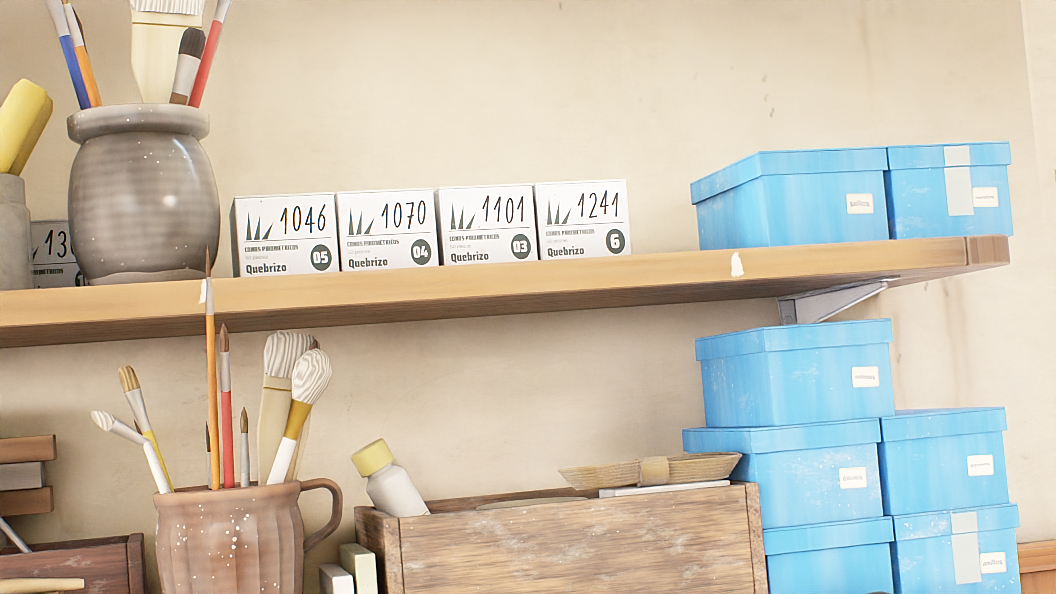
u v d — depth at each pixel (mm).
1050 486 1560
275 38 1409
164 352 1362
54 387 1338
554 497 1376
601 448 1451
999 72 1586
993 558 1284
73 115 1139
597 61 1482
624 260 1196
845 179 1277
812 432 1254
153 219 1116
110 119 1122
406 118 1432
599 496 1268
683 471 1239
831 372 1267
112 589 1205
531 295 1197
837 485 1258
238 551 1115
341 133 1417
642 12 1498
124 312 1102
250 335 1381
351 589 1155
